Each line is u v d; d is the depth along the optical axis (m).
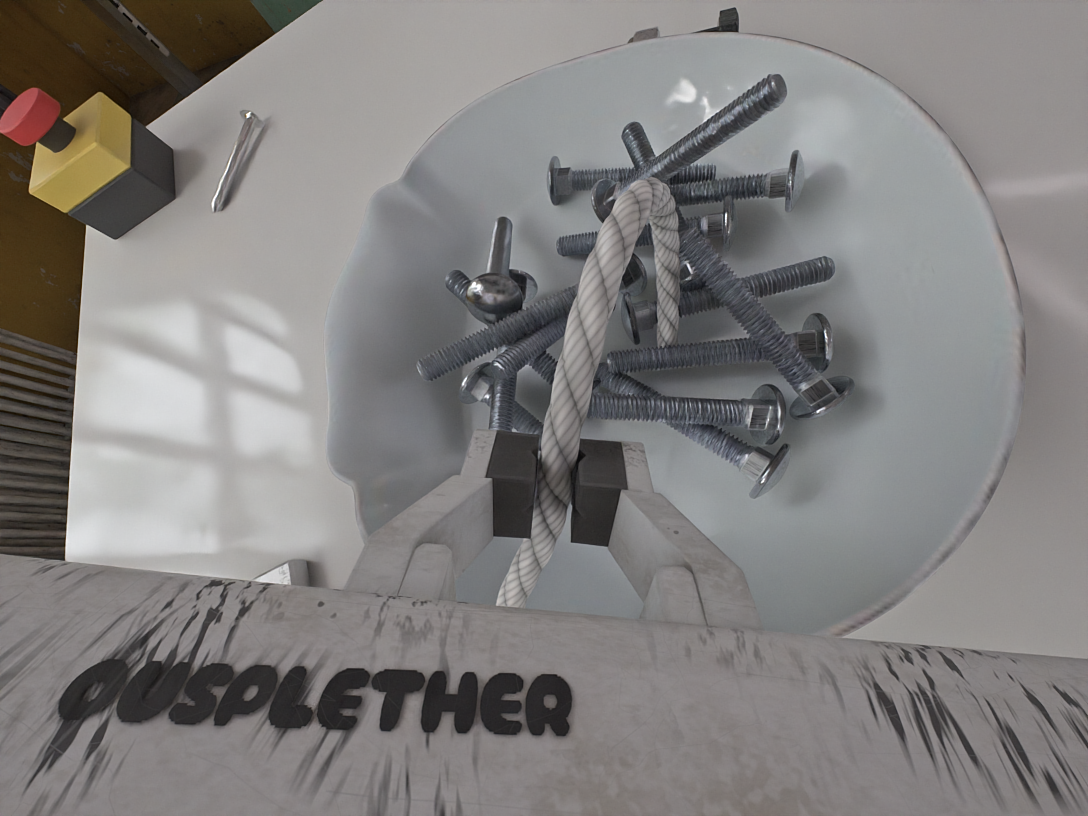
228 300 0.280
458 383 0.200
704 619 0.059
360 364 0.173
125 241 0.342
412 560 0.064
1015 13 0.184
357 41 0.331
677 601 0.061
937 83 0.184
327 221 0.275
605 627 0.050
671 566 0.065
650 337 0.181
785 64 0.167
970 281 0.126
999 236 0.121
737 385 0.165
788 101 0.171
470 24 0.295
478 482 0.080
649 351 0.159
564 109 0.207
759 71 0.173
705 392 0.168
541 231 0.215
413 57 0.303
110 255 0.342
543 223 0.216
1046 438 0.137
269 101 0.342
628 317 0.163
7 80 1.808
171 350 0.282
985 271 0.123
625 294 0.167
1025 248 0.156
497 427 0.158
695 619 0.058
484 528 0.086
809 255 0.171
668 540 0.070
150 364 0.284
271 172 0.311
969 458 0.112
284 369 0.246
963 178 0.130
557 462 0.086
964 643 0.128
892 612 0.136
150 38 1.727
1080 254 0.150
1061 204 0.156
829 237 0.166
